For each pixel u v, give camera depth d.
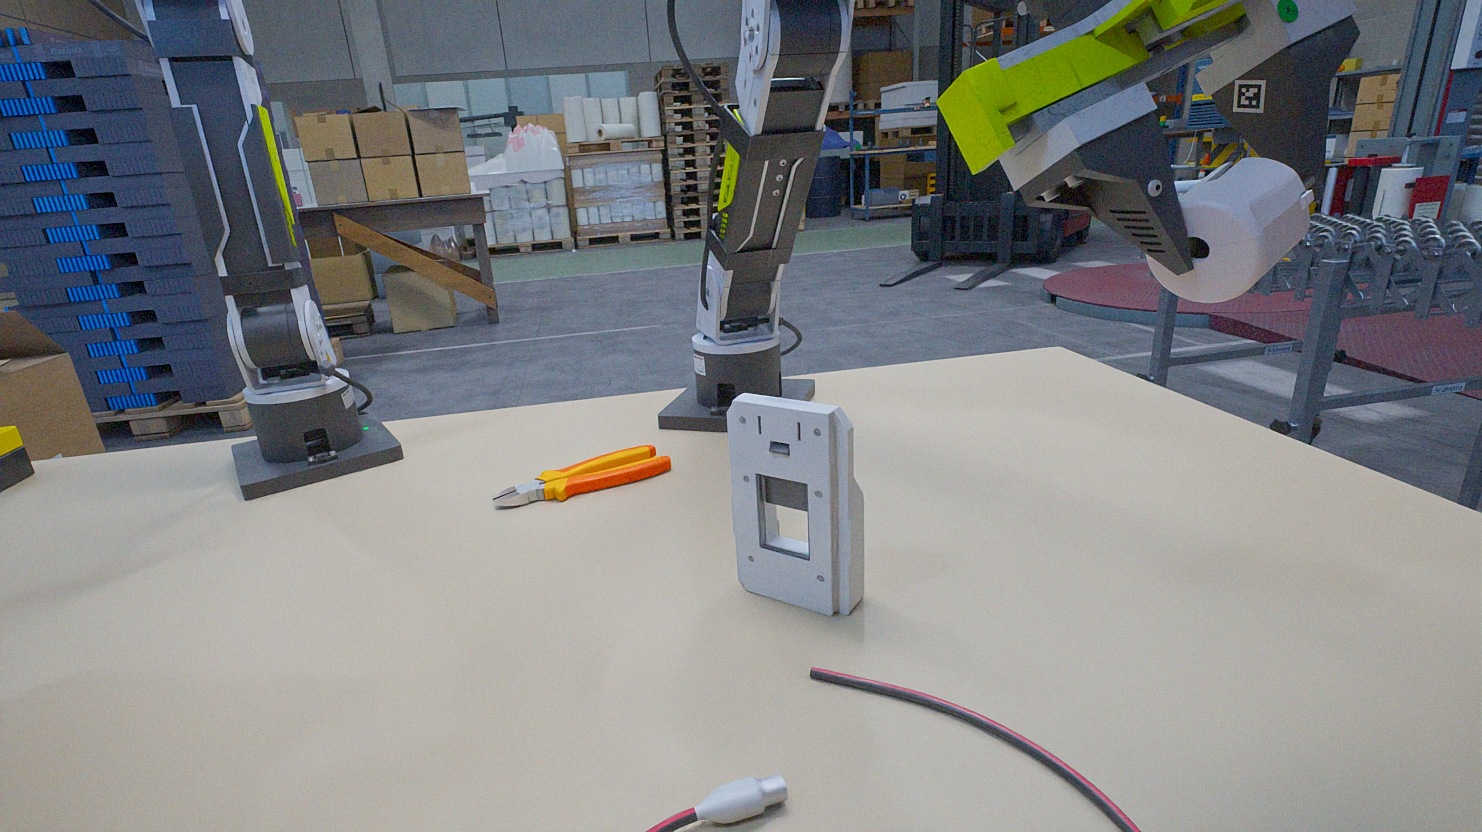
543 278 7.092
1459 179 5.479
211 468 0.761
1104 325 3.914
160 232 2.966
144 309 3.055
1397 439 2.324
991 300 4.707
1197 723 0.346
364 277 6.480
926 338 3.921
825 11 0.516
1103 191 0.290
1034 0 0.303
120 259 3.052
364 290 6.515
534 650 0.435
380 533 0.593
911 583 0.473
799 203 0.643
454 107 4.662
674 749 0.354
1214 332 3.635
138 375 3.137
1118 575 0.465
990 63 0.270
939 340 3.863
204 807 0.341
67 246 2.951
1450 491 1.991
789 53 0.519
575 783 0.339
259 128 0.636
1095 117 0.265
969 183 6.001
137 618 0.499
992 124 0.267
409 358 4.329
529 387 3.574
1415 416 2.485
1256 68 0.300
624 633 0.444
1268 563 0.466
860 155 9.962
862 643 0.420
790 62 0.525
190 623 0.488
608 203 9.294
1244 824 0.295
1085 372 0.856
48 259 2.952
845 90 12.908
